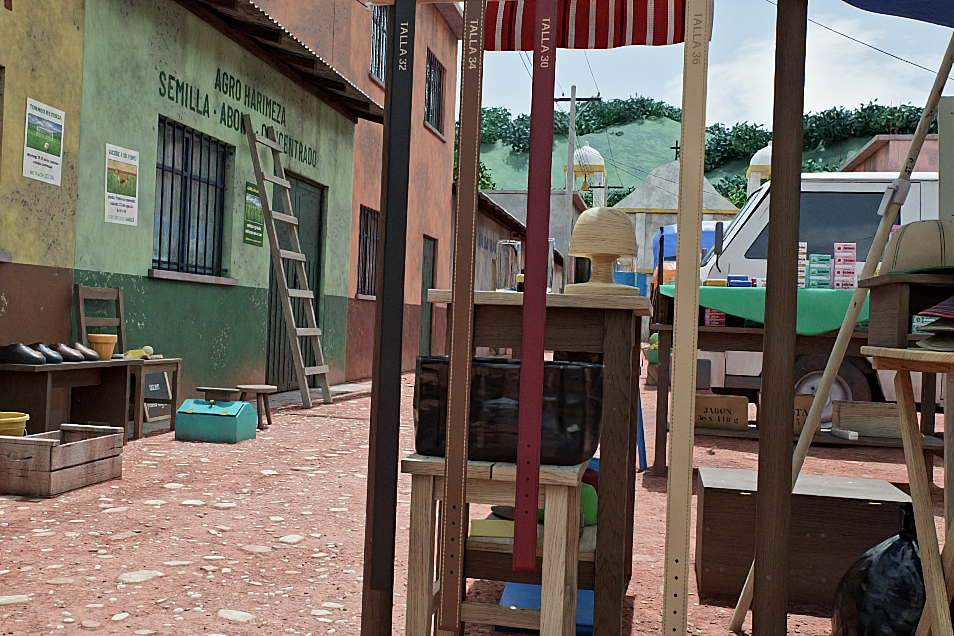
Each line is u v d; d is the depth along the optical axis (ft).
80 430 12.406
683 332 4.220
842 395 19.161
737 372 19.364
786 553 4.315
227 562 8.478
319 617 7.036
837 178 19.208
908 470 5.329
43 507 10.463
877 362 5.651
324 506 11.124
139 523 9.903
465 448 4.426
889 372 18.729
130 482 12.174
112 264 17.921
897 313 5.223
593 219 5.855
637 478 14.171
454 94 47.467
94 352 14.599
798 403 14.402
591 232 5.832
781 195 4.332
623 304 5.680
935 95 6.480
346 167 30.864
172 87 19.830
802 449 6.882
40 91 15.695
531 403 4.363
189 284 20.892
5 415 12.537
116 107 17.873
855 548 7.839
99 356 14.922
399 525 10.306
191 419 16.309
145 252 19.043
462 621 6.073
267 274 24.997
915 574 6.185
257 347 24.541
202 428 16.262
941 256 5.300
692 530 10.637
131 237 18.520
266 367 25.700
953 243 5.313
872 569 6.355
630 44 4.707
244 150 23.354
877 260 6.658
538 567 5.937
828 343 13.852
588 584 5.867
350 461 14.652
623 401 5.786
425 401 5.102
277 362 26.430
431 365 5.083
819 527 7.902
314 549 9.047
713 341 14.205
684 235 4.227
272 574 8.164
